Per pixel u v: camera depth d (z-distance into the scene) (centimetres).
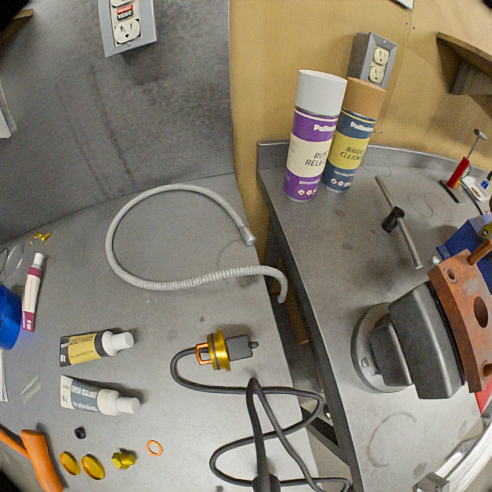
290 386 19.3
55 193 27.6
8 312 15.8
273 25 17.8
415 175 45.0
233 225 31.5
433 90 26.5
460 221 36.1
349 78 20.6
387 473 11.0
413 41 16.8
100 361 18.9
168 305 24.0
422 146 42.8
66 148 22.2
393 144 41.7
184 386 18.3
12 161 16.3
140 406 16.7
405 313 13.2
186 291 25.2
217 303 24.6
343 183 34.6
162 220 31.8
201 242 29.5
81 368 17.7
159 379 18.9
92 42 10.8
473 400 13.4
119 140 26.0
